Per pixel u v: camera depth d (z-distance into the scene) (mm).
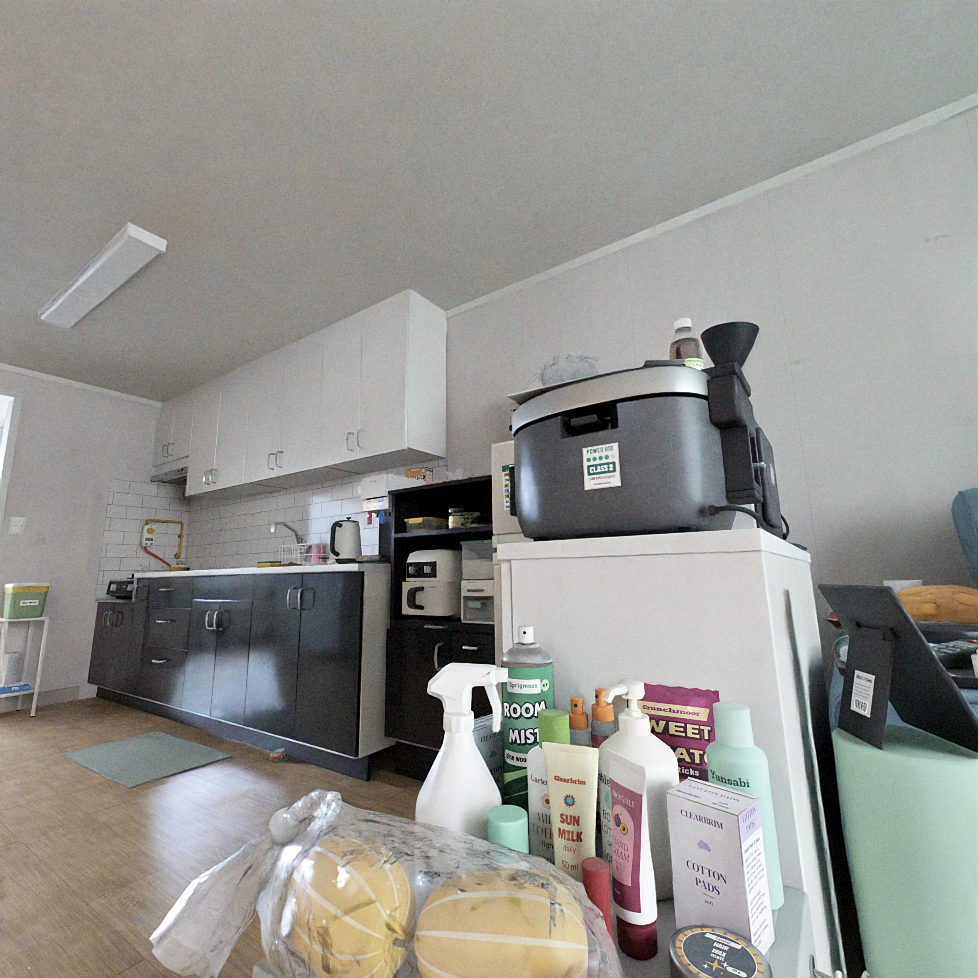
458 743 527
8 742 2634
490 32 1401
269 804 1836
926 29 1421
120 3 1324
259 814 1760
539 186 1950
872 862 585
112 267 2325
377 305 2748
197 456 3678
